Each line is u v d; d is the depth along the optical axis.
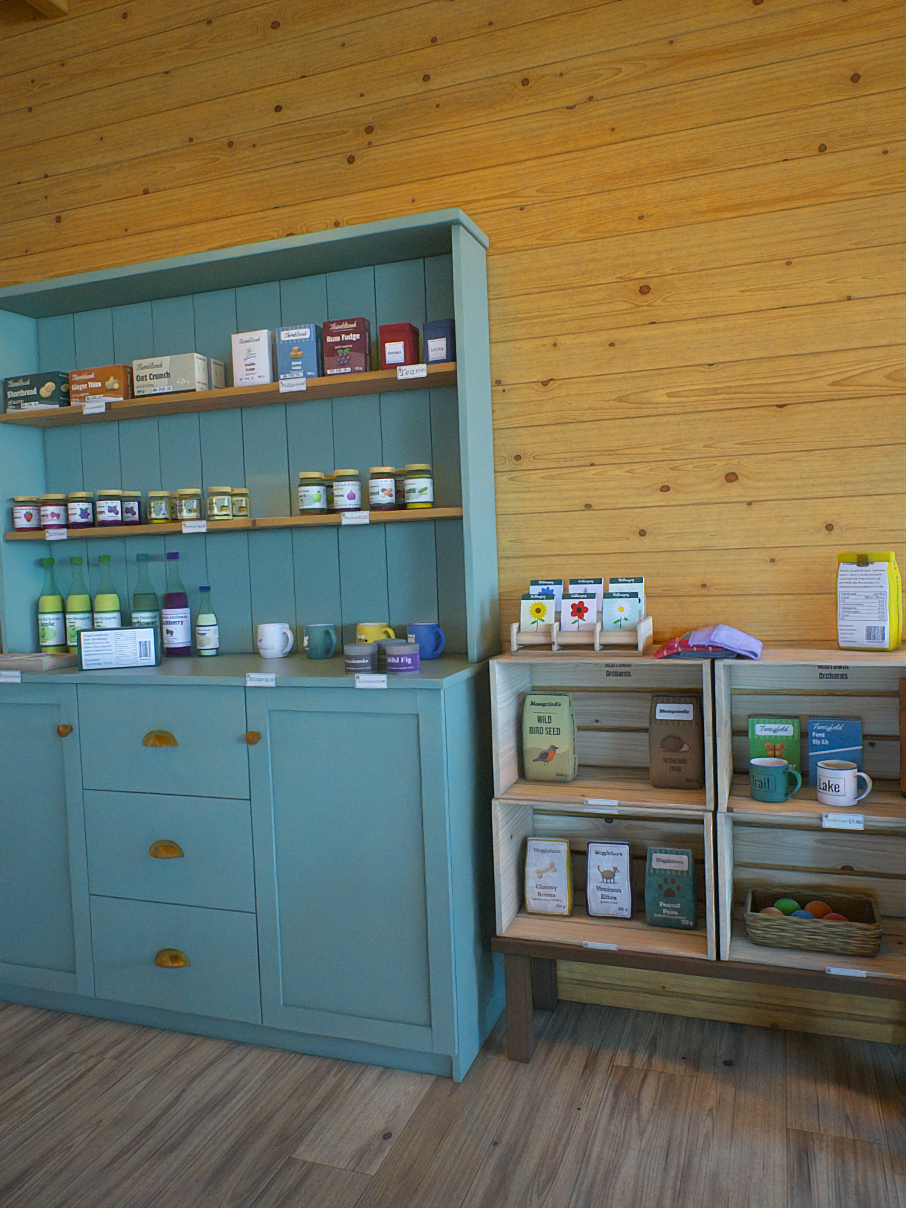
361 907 2.051
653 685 2.225
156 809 2.218
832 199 2.038
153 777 2.215
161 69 2.609
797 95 2.050
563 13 2.215
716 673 1.882
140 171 2.654
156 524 2.475
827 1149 1.742
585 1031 2.199
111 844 2.271
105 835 2.276
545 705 2.150
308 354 2.303
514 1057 2.083
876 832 2.085
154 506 2.483
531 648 2.138
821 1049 2.082
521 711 2.243
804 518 2.097
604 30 2.184
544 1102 1.925
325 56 2.434
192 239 2.608
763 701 2.134
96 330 2.719
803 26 2.037
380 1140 1.821
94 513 2.761
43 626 2.718
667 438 2.191
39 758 2.344
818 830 2.118
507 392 2.319
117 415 2.621
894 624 1.898
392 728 1.998
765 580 2.134
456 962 1.996
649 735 2.067
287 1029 2.165
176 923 2.218
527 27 2.247
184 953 2.215
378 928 2.039
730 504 2.151
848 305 2.040
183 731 2.177
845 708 2.074
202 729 2.158
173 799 2.199
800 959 1.888
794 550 2.109
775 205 2.079
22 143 2.793
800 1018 2.157
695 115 2.126
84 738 2.280
